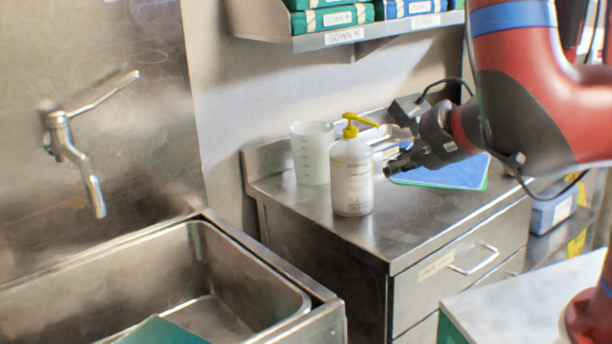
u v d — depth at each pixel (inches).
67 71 36.28
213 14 45.89
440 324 32.29
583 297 29.44
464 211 44.56
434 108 31.84
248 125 51.79
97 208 31.19
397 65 62.95
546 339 27.57
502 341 27.86
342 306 34.07
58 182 38.13
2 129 34.34
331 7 42.75
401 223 43.40
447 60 68.93
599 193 67.87
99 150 39.61
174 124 43.20
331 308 33.58
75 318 40.97
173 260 45.74
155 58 40.45
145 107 41.11
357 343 46.22
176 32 40.93
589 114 22.05
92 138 38.98
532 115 22.16
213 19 46.04
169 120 42.80
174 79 42.03
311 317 32.77
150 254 44.06
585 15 28.66
